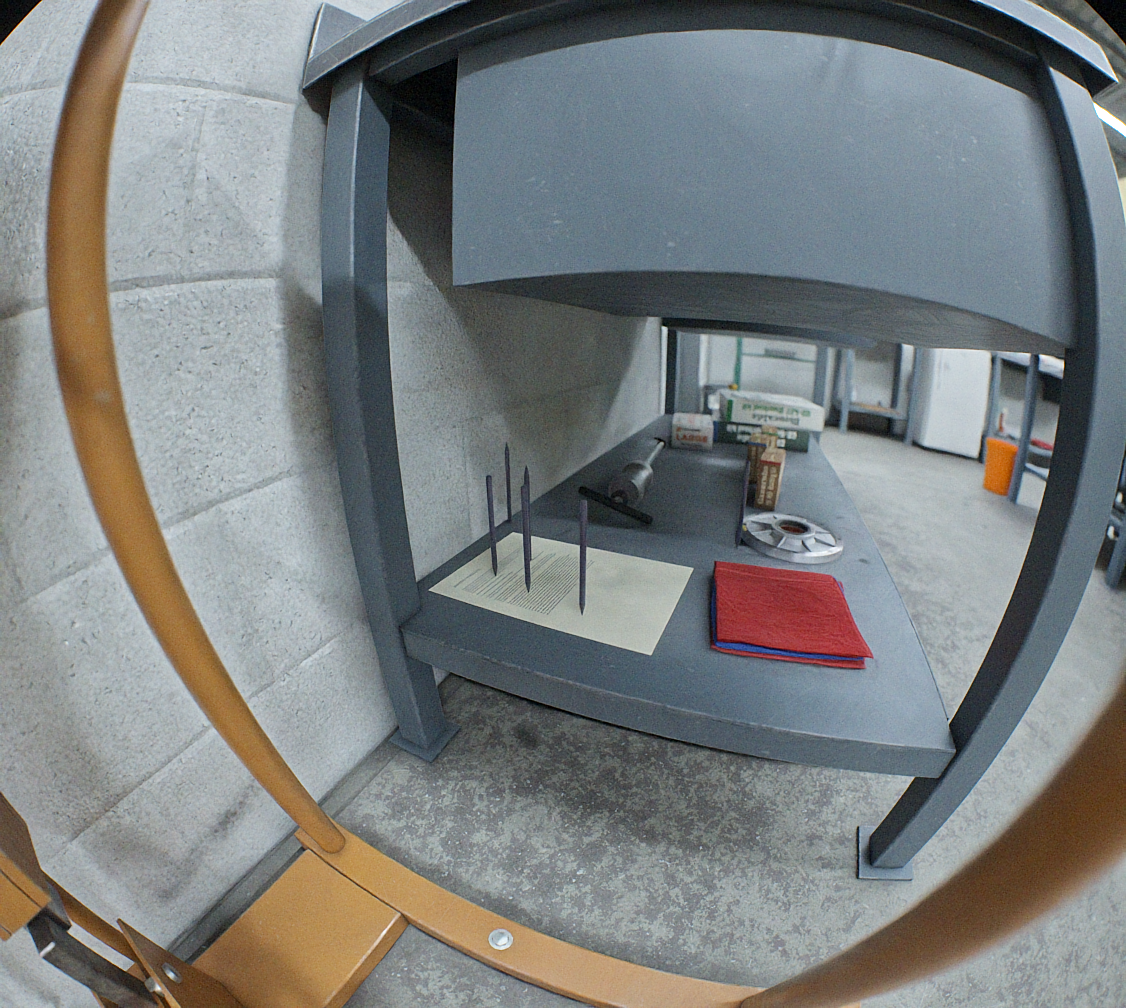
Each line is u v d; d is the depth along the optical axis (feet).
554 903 1.240
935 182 0.560
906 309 0.859
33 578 0.553
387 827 1.498
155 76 0.393
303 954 0.832
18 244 0.308
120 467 0.435
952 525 4.364
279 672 1.370
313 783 1.518
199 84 0.540
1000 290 0.587
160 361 0.832
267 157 0.892
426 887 1.169
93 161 0.197
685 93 0.706
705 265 0.876
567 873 1.359
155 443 0.873
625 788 1.730
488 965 1.000
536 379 2.865
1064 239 0.424
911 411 8.764
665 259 0.905
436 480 2.103
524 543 1.764
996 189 0.481
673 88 0.710
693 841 1.456
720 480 3.349
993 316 0.620
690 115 0.730
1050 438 8.087
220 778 1.101
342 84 0.879
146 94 0.410
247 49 0.589
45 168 0.267
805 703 1.209
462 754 1.904
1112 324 0.382
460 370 2.121
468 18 0.696
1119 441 0.459
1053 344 0.586
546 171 0.914
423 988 0.888
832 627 1.493
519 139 0.897
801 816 1.482
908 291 0.704
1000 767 1.366
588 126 0.826
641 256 0.923
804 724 1.130
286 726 1.397
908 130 0.529
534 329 2.724
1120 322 0.364
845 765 1.087
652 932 1.113
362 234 1.121
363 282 1.186
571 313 3.192
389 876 1.189
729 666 1.406
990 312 0.621
